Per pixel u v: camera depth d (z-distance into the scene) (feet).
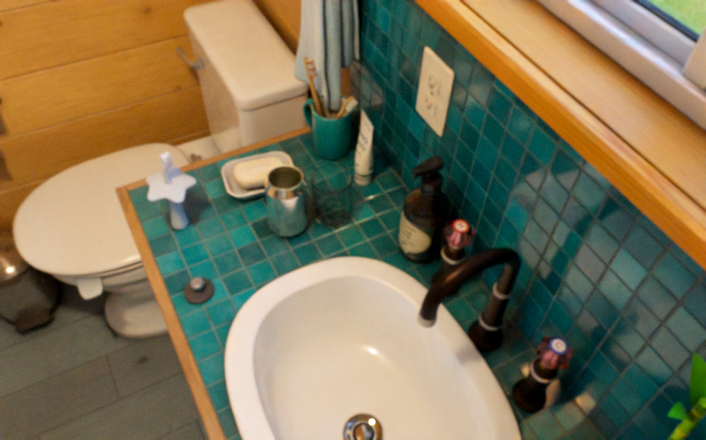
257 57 4.397
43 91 5.018
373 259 3.202
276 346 3.153
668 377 2.173
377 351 3.346
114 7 4.827
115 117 5.523
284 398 3.147
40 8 4.559
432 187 2.853
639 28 2.303
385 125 3.555
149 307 5.656
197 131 6.097
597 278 2.333
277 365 3.192
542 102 2.175
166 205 3.408
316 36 3.296
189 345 2.862
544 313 2.750
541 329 2.809
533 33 2.395
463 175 2.960
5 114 4.994
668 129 2.053
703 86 2.050
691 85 2.061
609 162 1.985
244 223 3.350
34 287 5.626
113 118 5.520
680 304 2.012
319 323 3.295
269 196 3.070
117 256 4.644
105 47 5.018
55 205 4.926
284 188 3.294
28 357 5.677
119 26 4.954
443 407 3.080
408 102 3.206
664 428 2.288
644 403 2.347
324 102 3.615
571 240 2.396
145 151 5.386
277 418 3.045
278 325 3.096
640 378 2.310
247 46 4.478
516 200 2.643
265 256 3.211
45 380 5.540
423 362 3.156
